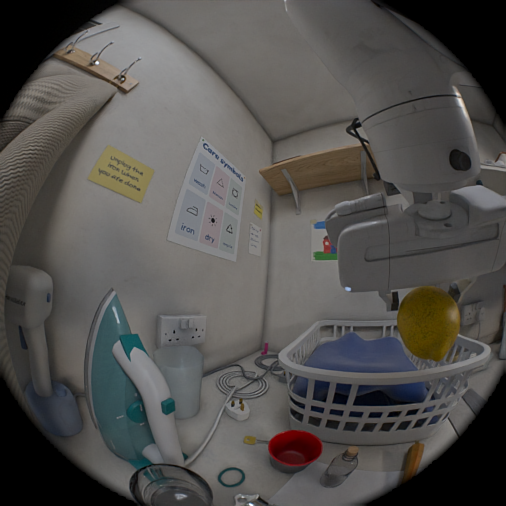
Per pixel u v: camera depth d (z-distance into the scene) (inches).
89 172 8.07
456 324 1.98
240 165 27.31
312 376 6.84
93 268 8.75
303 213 31.70
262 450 5.15
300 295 27.70
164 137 14.31
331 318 23.44
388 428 3.93
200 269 18.56
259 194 32.49
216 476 2.45
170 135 14.97
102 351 4.39
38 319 2.55
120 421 2.85
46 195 4.95
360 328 20.19
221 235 22.05
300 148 36.56
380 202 3.71
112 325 5.20
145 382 3.73
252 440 6.18
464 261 2.09
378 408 4.33
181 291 16.00
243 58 18.15
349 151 20.09
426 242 3.00
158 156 13.97
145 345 11.44
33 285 2.64
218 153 22.27
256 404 11.21
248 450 5.14
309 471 2.63
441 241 2.62
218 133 22.42
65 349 5.05
